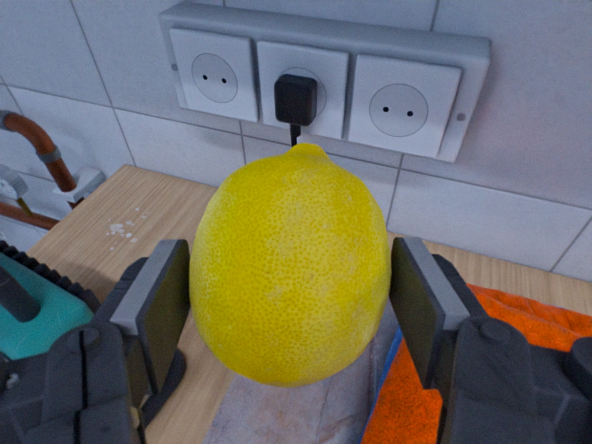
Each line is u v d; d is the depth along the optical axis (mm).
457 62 297
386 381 320
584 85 317
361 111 344
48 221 726
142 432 76
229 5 376
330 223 94
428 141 341
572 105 330
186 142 530
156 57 450
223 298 93
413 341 96
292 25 338
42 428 50
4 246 298
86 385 62
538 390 68
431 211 462
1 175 653
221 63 361
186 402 356
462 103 317
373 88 326
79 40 473
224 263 94
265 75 353
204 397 359
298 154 114
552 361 73
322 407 350
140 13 417
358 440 320
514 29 308
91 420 51
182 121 506
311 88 325
